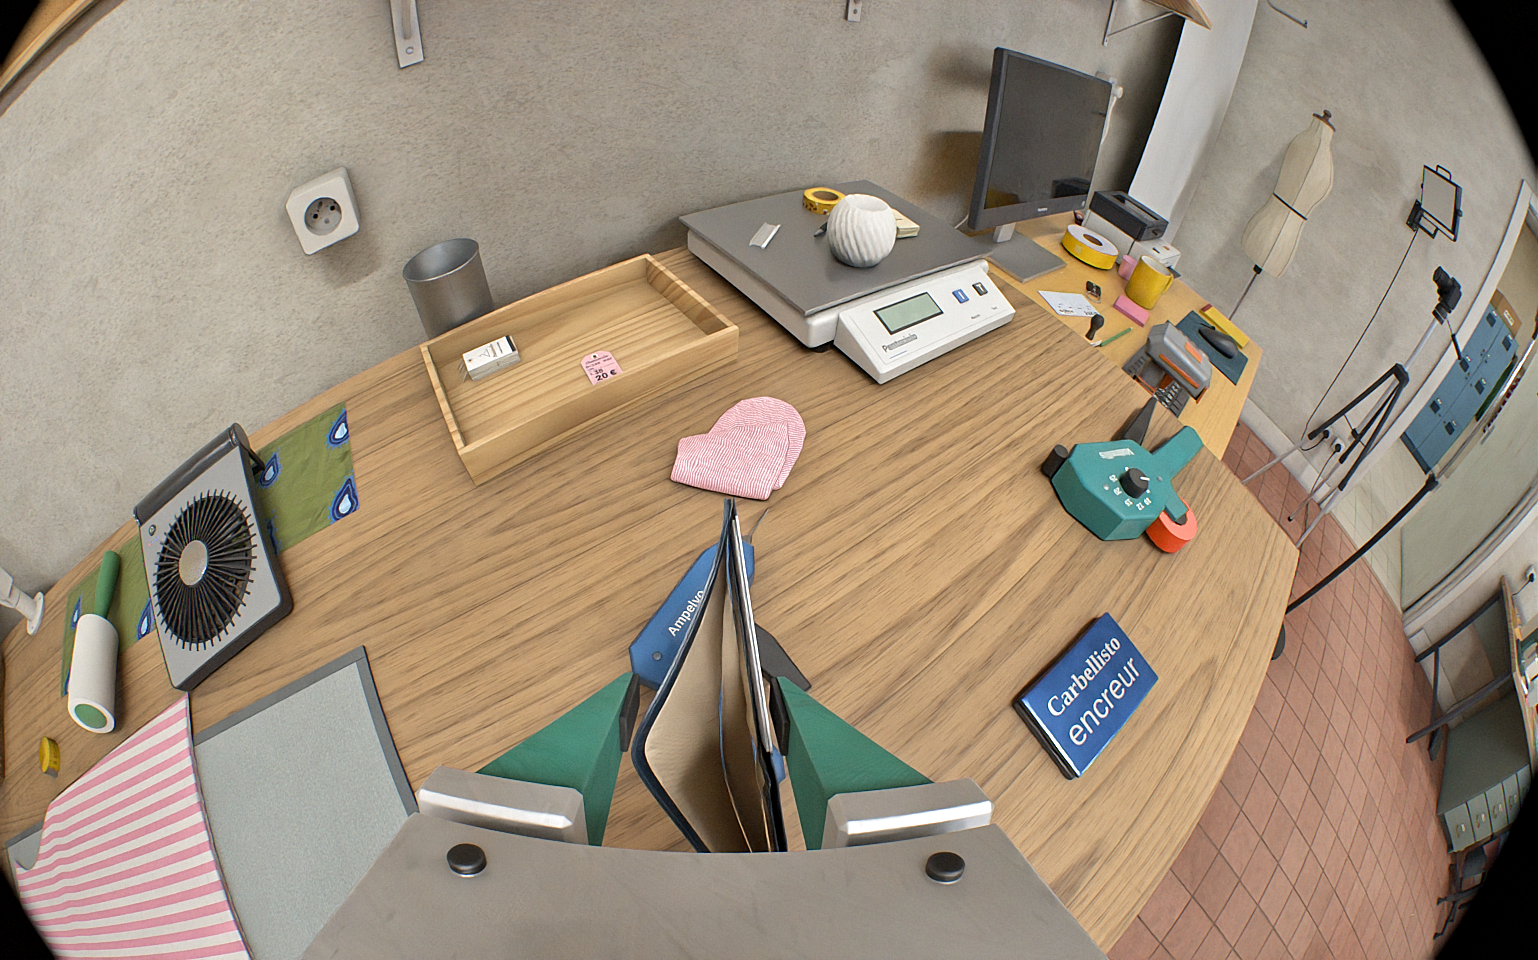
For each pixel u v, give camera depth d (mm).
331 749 246
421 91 355
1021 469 431
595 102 474
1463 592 682
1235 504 418
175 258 273
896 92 679
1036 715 283
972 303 534
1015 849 62
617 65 454
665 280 524
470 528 367
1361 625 1144
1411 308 823
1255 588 352
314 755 240
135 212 208
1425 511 1239
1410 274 771
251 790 209
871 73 629
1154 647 323
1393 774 665
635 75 474
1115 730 272
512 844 62
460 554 353
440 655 304
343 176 339
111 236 196
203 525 283
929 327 500
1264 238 1167
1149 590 356
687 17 447
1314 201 928
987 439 450
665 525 380
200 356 352
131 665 229
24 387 156
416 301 433
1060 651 326
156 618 237
